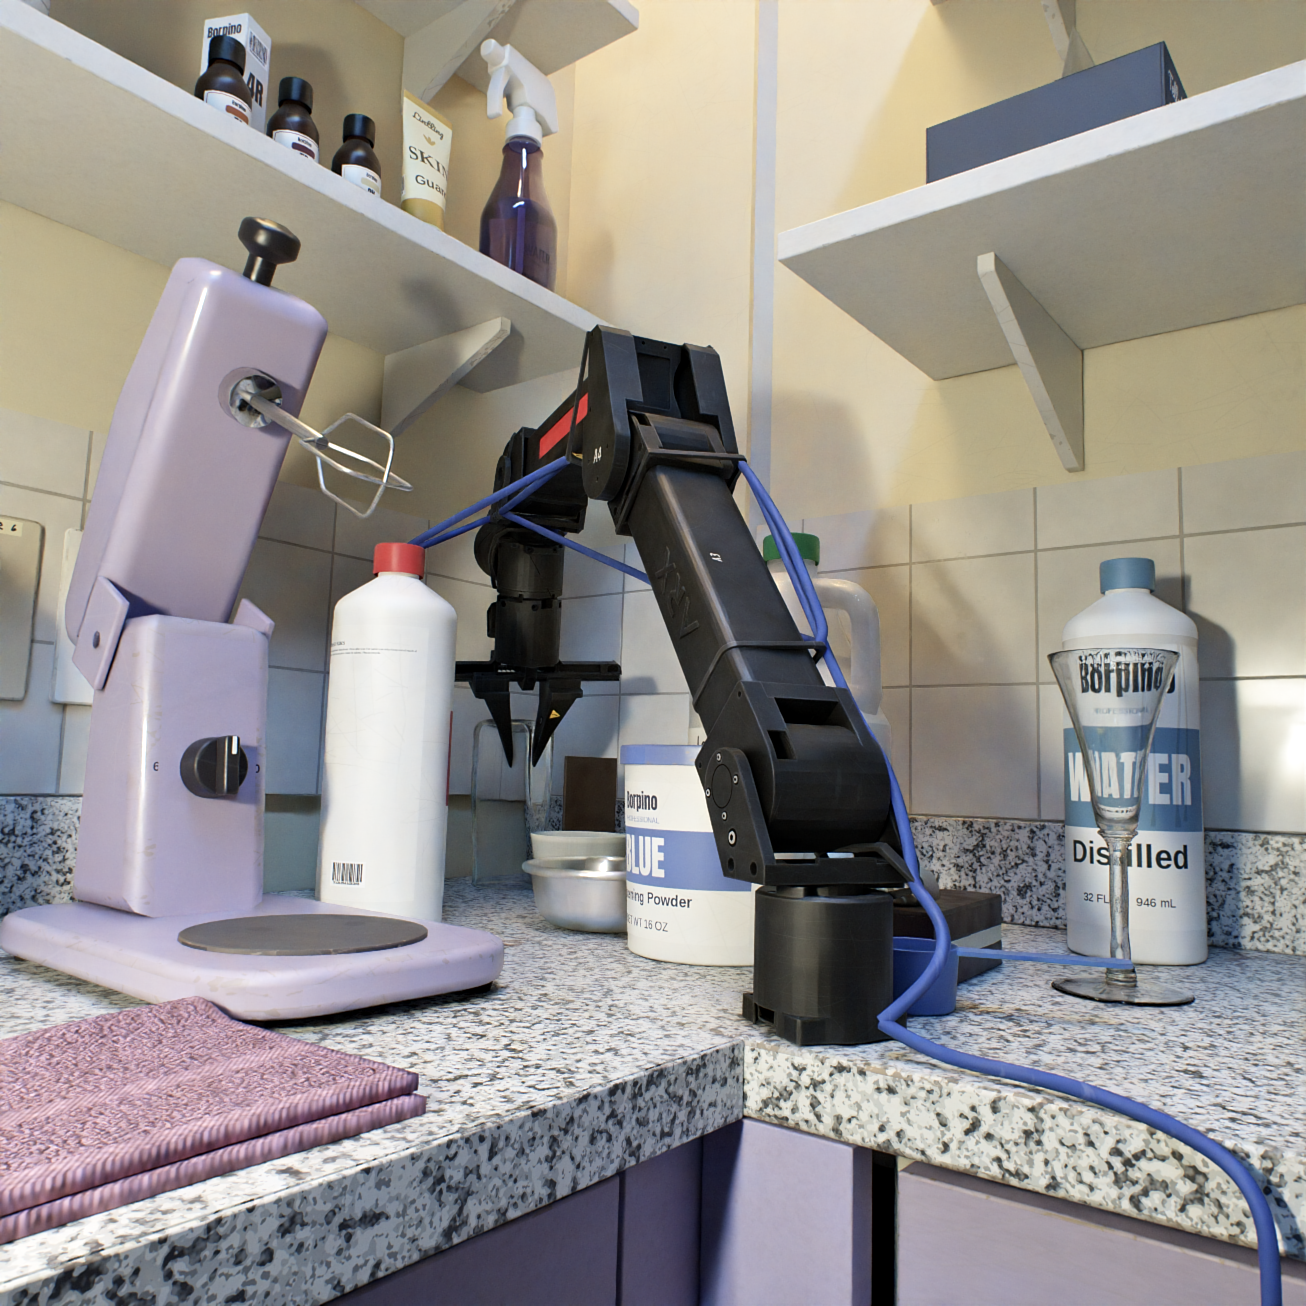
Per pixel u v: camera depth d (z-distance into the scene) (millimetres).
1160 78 634
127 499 605
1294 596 742
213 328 588
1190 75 834
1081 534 836
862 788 475
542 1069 390
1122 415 836
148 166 703
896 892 473
